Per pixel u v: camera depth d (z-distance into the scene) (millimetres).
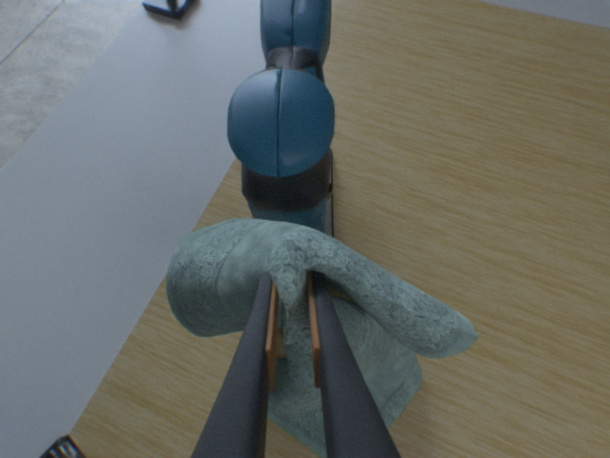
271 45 312
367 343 190
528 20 485
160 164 421
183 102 456
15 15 1768
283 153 197
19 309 360
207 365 330
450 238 369
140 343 340
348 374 62
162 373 329
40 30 1722
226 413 55
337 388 59
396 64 465
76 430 314
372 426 52
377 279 105
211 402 318
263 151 198
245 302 122
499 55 464
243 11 518
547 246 362
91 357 339
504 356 324
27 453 311
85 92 469
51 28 1725
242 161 204
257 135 200
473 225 374
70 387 330
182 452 304
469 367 321
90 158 428
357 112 438
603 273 350
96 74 480
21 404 326
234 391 59
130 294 361
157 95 462
